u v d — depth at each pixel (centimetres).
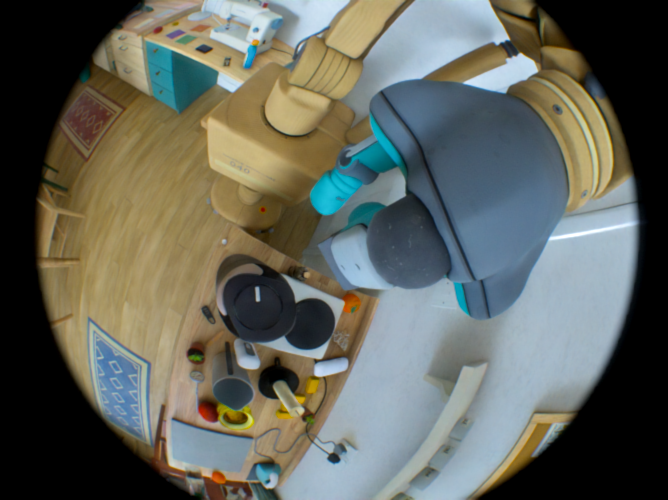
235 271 17.9
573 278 16.5
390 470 18.9
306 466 32.0
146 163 84.4
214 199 96.4
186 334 34.1
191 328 35.4
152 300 80.7
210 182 116.3
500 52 12.3
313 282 57.9
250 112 36.9
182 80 70.9
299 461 35.0
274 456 33.7
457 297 5.7
